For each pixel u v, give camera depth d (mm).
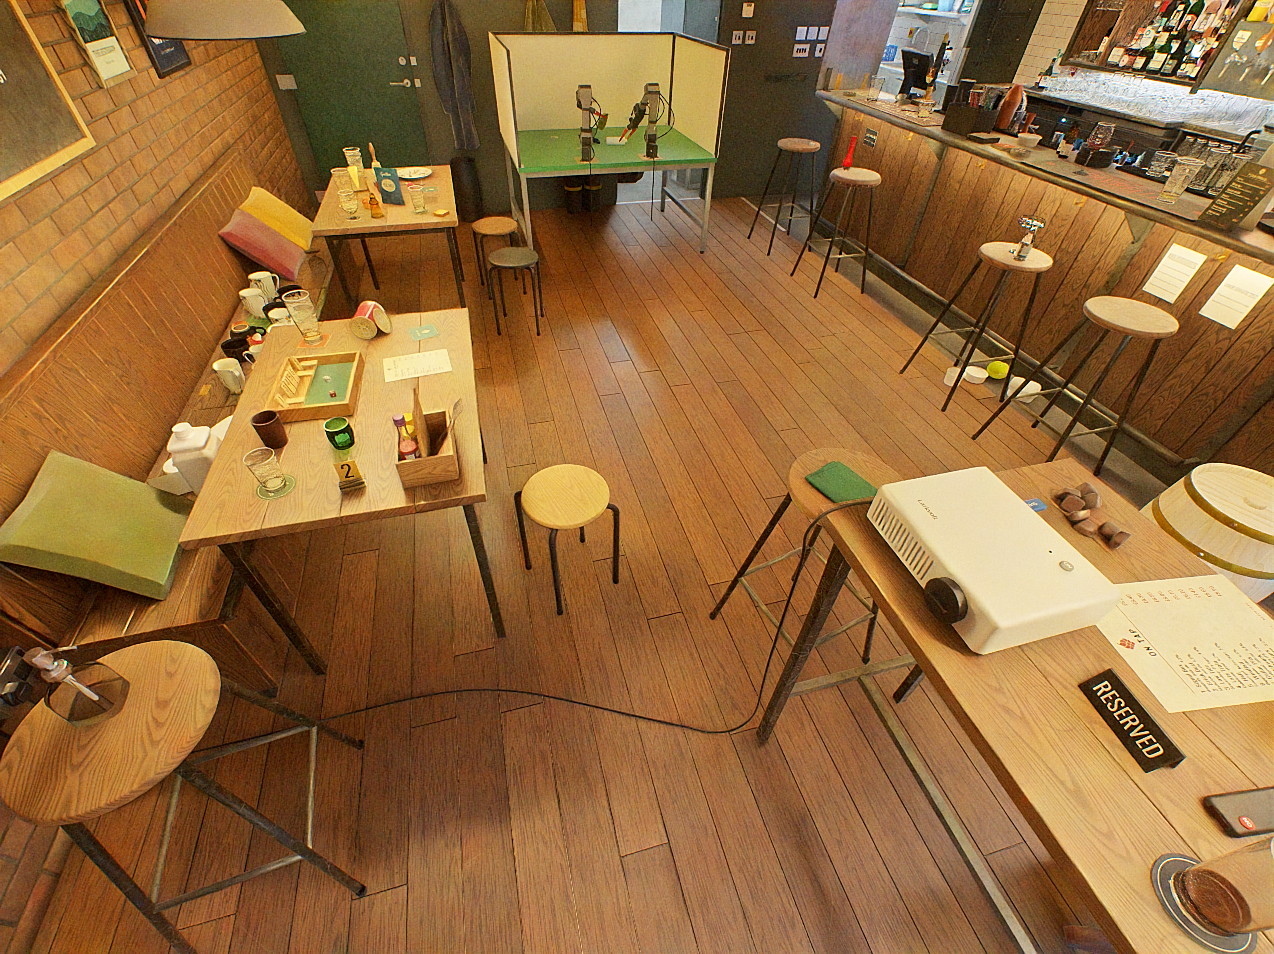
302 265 3120
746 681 1848
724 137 5214
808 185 5738
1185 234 2378
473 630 1965
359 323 1923
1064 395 2998
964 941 1367
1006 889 1445
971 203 3364
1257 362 2220
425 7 4079
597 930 1367
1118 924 602
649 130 3858
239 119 3442
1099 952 1291
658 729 1727
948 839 1526
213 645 1535
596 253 4485
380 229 2787
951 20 6103
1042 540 874
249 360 2246
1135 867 640
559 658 1894
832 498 1398
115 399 1805
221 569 1587
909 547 910
